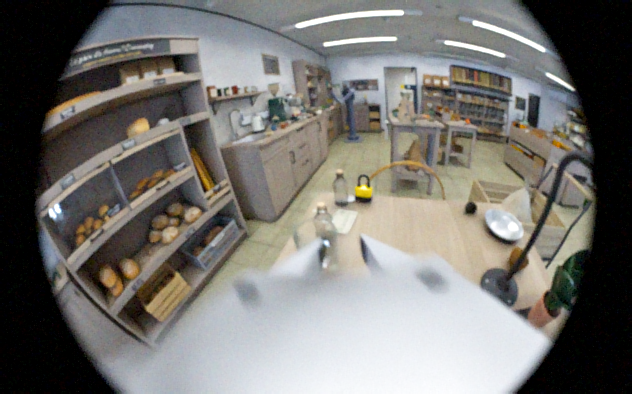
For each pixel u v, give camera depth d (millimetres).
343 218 468
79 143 471
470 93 3745
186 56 1018
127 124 826
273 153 1811
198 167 1459
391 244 367
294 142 2234
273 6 1479
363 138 4800
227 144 1827
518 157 2021
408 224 411
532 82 2379
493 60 2628
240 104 2040
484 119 3786
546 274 153
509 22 735
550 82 1648
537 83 2257
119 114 740
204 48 1331
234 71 1825
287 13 1746
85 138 512
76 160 467
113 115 694
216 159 1455
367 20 2121
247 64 2005
